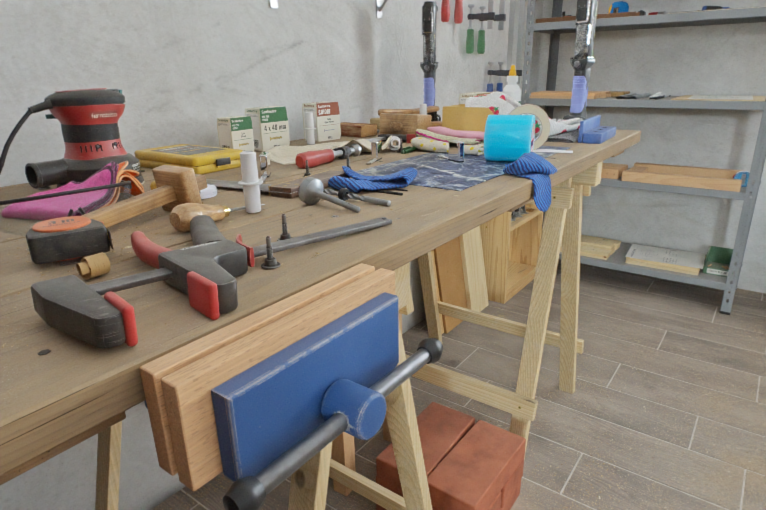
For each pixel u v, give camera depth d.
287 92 1.332
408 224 0.590
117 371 0.313
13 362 0.322
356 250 0.509
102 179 0.678
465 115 1.278
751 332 1.978
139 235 0.485
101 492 0.947
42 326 0.368
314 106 1.267
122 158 0.804
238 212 0.657
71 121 0.762
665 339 1.941
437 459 1.136
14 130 0.714
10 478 0.302
